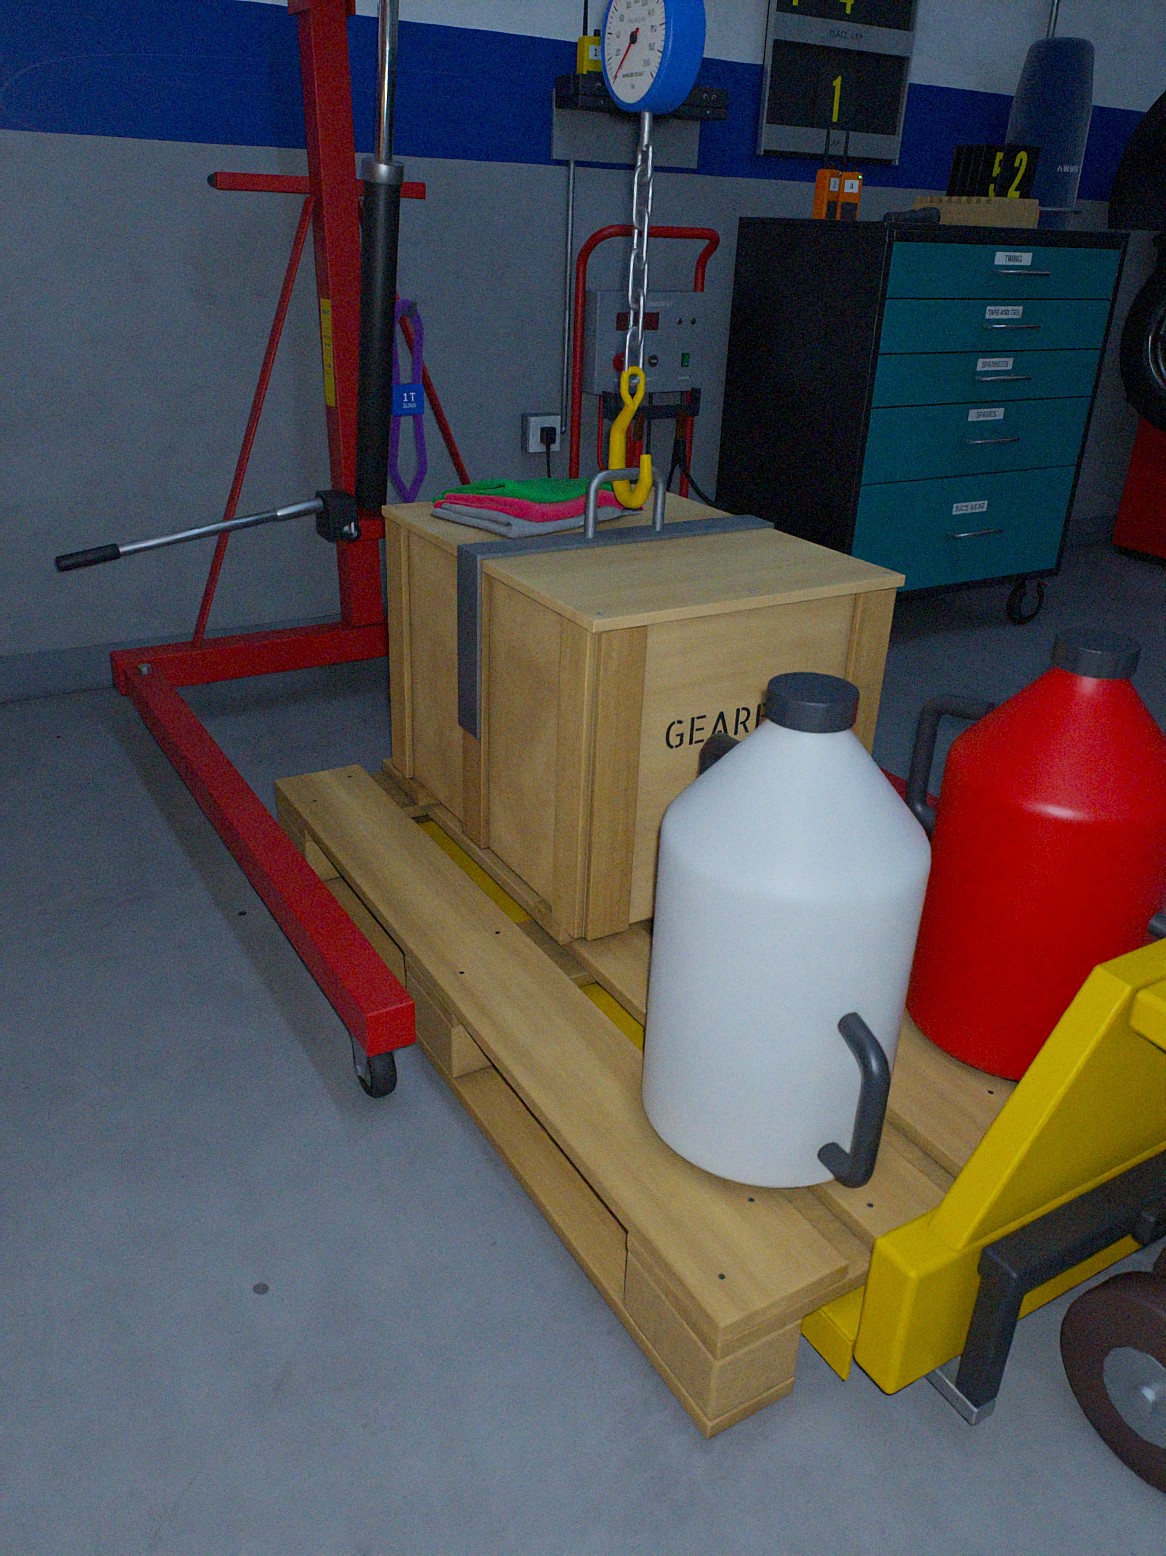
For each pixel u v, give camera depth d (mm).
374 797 1890
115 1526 982
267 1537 979
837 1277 1078
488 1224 1291
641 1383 1122
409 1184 1339
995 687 2883
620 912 1491
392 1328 1166
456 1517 1000
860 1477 1046
